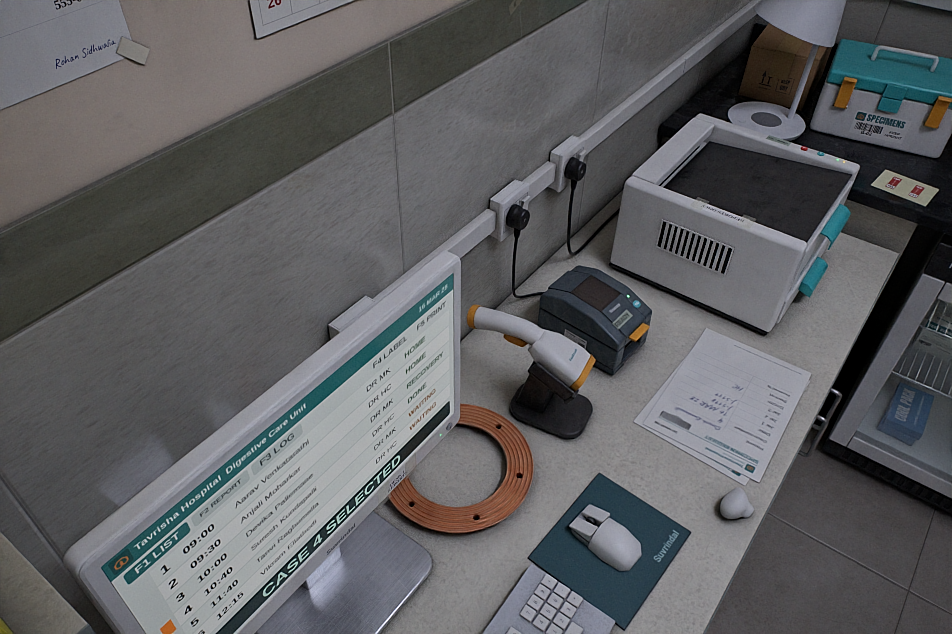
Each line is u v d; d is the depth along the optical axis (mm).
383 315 808
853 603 1839
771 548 1946
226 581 772
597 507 1147
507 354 1419
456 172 1175
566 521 1154
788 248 1321
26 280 661
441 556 1112
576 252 1631
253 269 892
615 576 1088
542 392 1257
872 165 1727
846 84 1725
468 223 1277
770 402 1336
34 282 668
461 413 1286
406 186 1079
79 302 715
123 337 777
